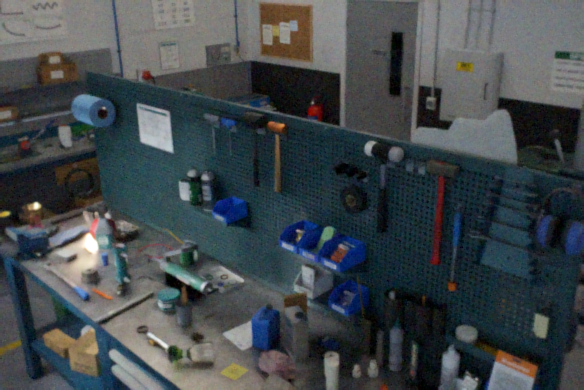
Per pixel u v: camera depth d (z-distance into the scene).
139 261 3.130
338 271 2.261
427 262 2.147
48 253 3.235
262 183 2.724
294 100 6.533
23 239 3.160
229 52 6.596
